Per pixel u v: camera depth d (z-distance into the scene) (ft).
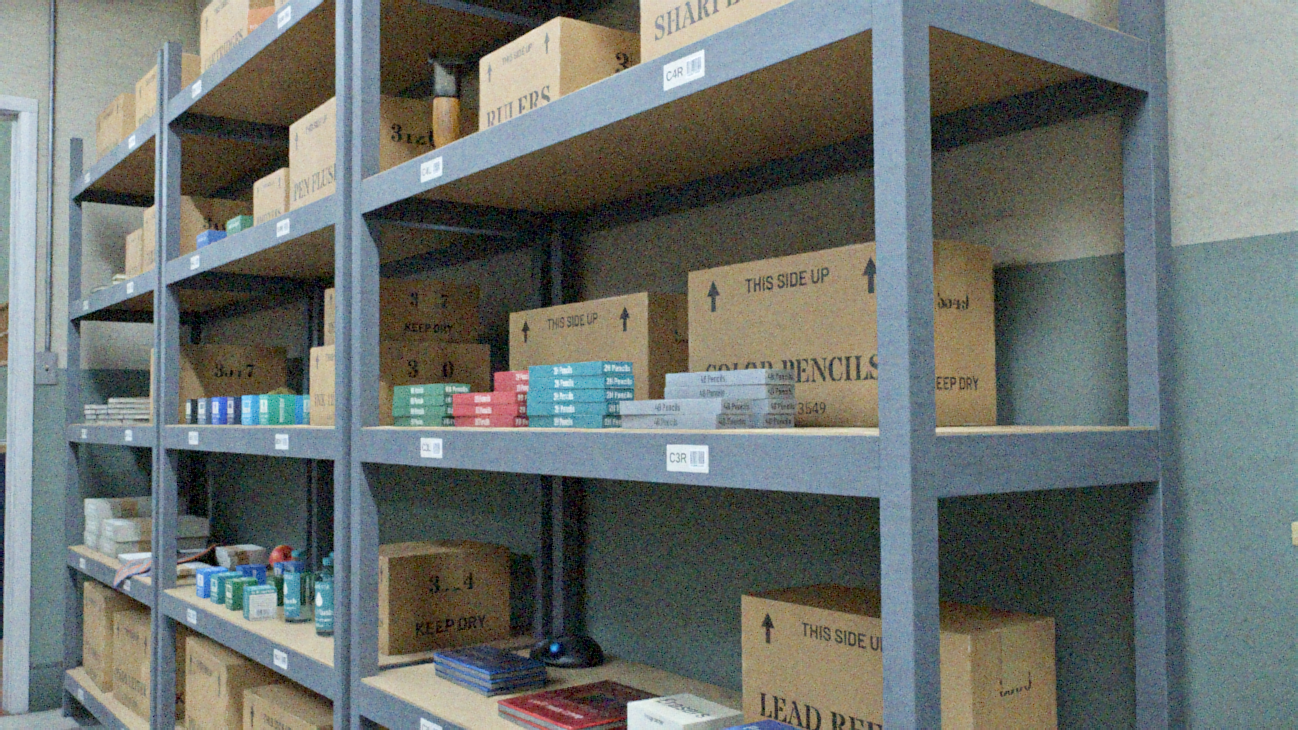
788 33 3.643
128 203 13.491
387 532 9.579
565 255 7.175
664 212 6.489
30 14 13.367
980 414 4.509
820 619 4.558
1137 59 4.021
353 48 6.486
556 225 7.205
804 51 3.583
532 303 7.420
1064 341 4.521
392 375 7.067
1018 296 4.694
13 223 13.305
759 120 4.996
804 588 5.065
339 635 6.483
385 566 6.876
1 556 17.457
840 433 3.442
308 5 7.082
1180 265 4.149
